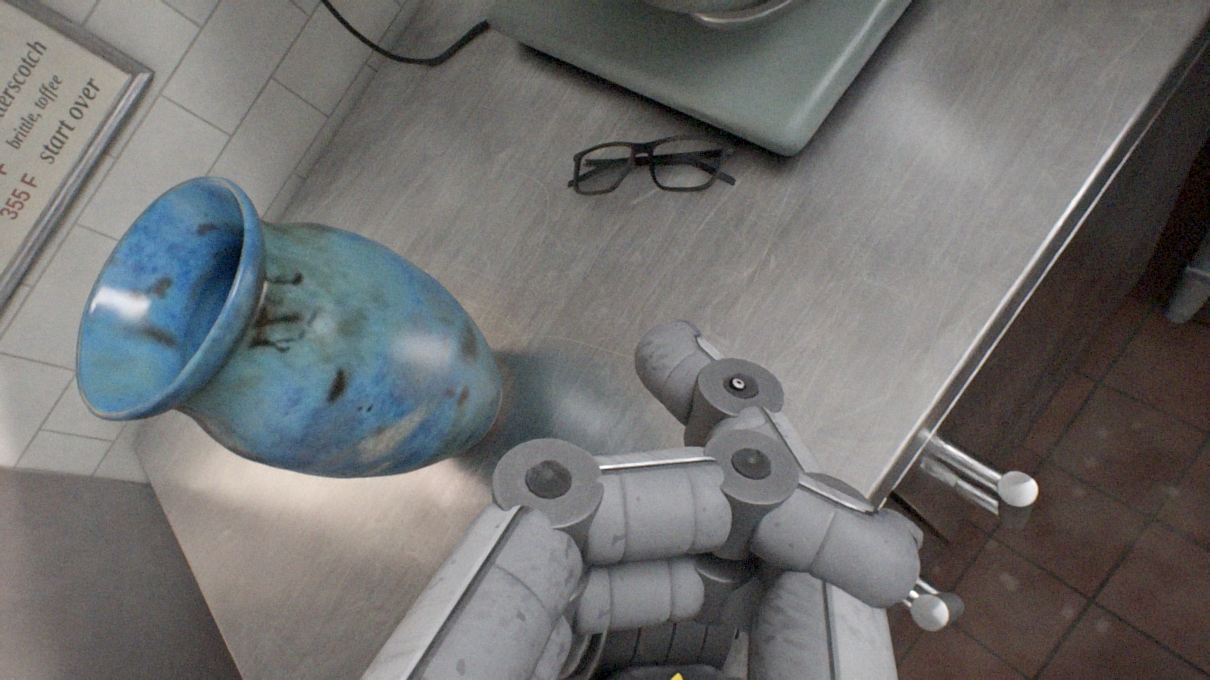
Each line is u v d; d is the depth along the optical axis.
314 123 0.771
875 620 0.104
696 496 0.107
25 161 0.610
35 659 0.854
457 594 0.089
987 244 0.395
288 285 0.359
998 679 1.042
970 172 0.413
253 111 0.722
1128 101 0.382
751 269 0.466
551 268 0.556
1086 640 1.005
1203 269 0.893
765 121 0.451
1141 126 0.393
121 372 0.378
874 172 0.443
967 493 0.605
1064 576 1.041
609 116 0.577
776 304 0.449
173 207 0.392
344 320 0.373
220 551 0.654
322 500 0.605
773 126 0.447
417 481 0.557
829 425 0.408
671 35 0.516
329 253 0.387
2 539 0.756
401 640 0.085
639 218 0.527
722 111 0.472
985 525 1.112
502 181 0.618
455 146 0.668
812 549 0.105
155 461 0.758
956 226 0.407
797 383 0.425
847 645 0.098
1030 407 0.741
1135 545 1.011
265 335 0.348
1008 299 0.382
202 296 0.431
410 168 0.693
